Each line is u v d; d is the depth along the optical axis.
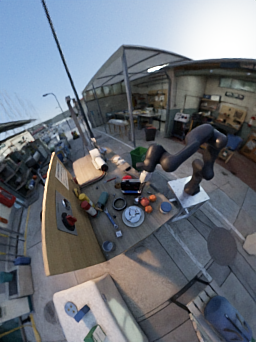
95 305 0.486
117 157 1.232
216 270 0.768
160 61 1.538
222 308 0.253
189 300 0.657
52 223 0.295
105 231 0.695
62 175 0.664
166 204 0.674
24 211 2.172
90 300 0.514
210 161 0.523
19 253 1.353
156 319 0.603
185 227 1.268
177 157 0.404
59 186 0.522
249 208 1.056
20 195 2.188
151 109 2.972
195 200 0.833
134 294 0.861
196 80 1.632
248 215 0.999
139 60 1.492
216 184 1.577
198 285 0.739
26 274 0.983
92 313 0.441
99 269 1.128
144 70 2.475
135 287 0.917
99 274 1.083
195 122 3.242
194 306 0.417
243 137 1.839
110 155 1.372
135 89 4.858
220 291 0.412
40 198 2.359
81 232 0.489
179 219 1.367
